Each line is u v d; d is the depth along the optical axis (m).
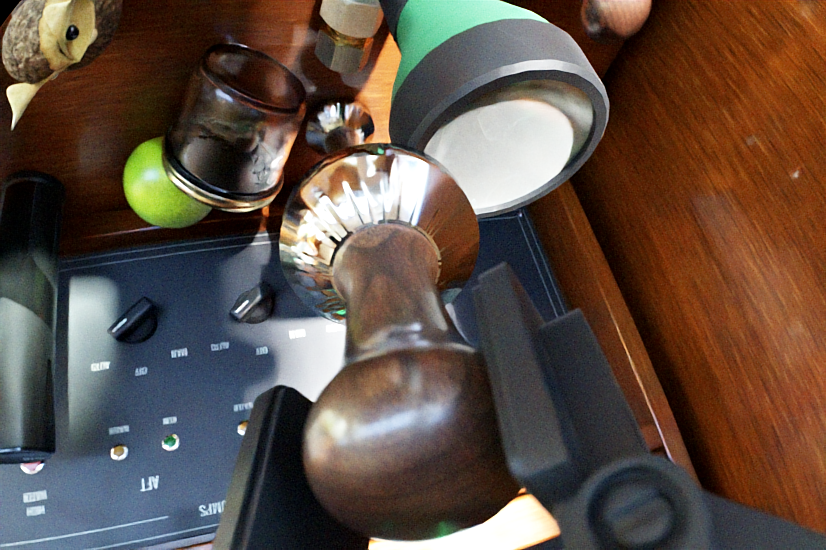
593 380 0.058
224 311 0.387
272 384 0.372
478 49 0.137
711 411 0.379
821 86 0.242
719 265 0.349
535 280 0.468
